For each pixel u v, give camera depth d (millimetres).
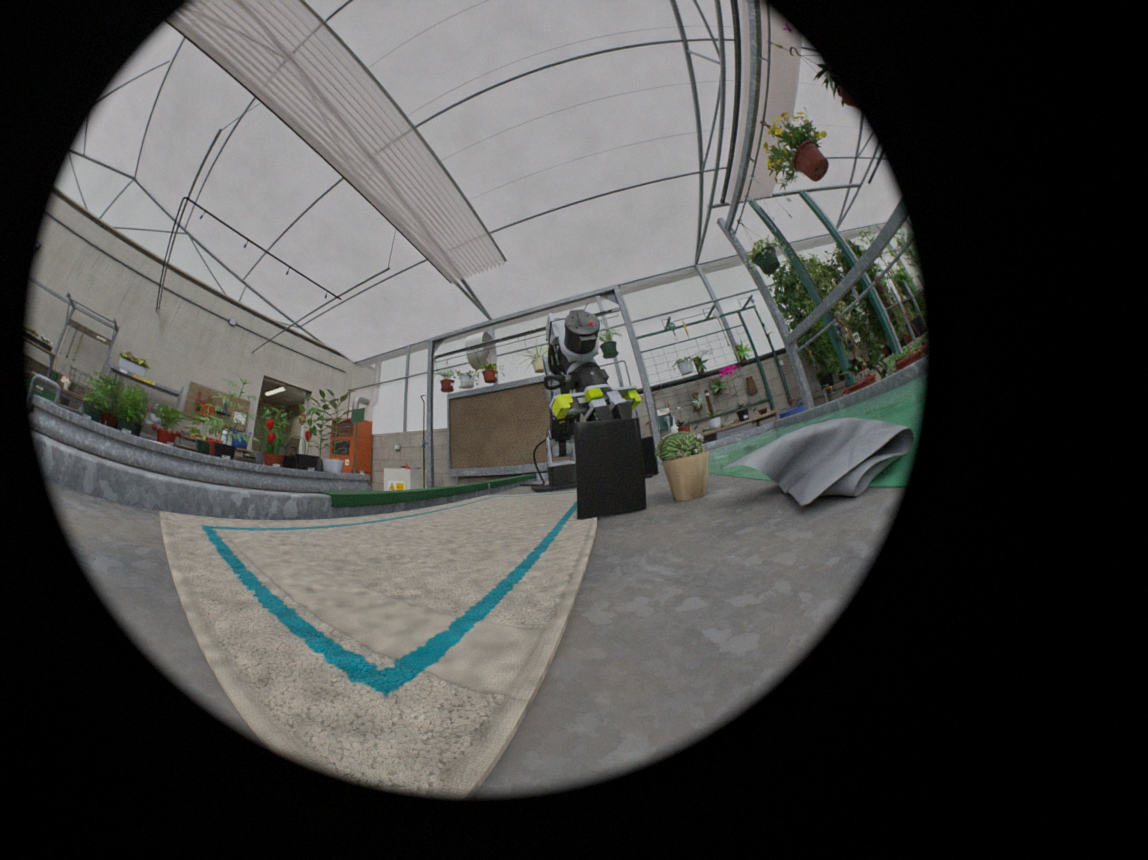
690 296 2885
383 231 2986
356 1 905
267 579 86
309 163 2190
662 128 1718
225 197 2304
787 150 379
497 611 88
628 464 276
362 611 81
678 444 278
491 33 1264
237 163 1983
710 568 79
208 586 56
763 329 2159
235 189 2249
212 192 2194
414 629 72
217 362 2906
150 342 1965
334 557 146
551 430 687
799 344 1660
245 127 1665
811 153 290
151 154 1390
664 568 100
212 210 2410
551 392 649
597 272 3334
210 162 1856
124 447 437
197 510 149
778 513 93
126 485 91
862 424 63
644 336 2926
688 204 2314
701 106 1389
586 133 1941
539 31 1207
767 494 135
